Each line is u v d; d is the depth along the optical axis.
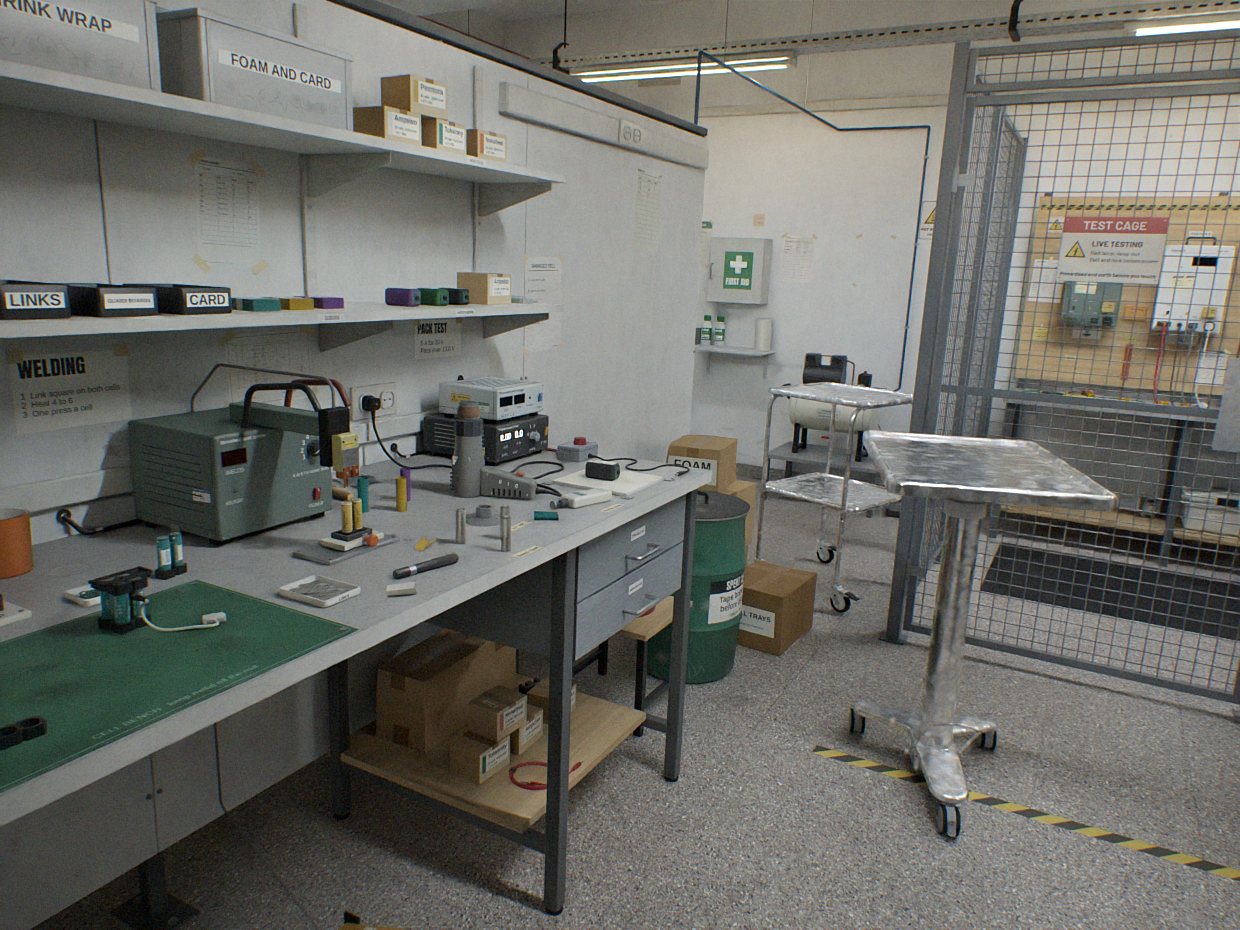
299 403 1.988
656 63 4.490
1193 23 3.419
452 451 2.287
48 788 0.872
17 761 0.886
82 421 1.567
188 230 1.726
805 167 5.625
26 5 1.188
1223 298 4.511
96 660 1.107
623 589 2.027
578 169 2.907
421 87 1.939
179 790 1.892
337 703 2.182
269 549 1.550
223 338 1.792
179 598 1.312
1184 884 2.149
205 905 1.947
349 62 1.676
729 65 4.305
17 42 1.185
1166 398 4.900
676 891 2.048
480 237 2.494
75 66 1.252
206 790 1.954
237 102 1.482
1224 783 2.595
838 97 5.454
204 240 1.757
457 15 6.045
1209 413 2.884
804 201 5.665
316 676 2.196
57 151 1.498
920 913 2.011
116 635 1.180
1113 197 4.791
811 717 2.874
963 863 2.189
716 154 5.891
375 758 2.197
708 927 1.941
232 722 1.989
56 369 1.516
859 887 2.088
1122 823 2.381
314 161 1.925
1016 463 2.407
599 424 3.276
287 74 1.559
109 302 1.369
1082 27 3.612
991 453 2.532
